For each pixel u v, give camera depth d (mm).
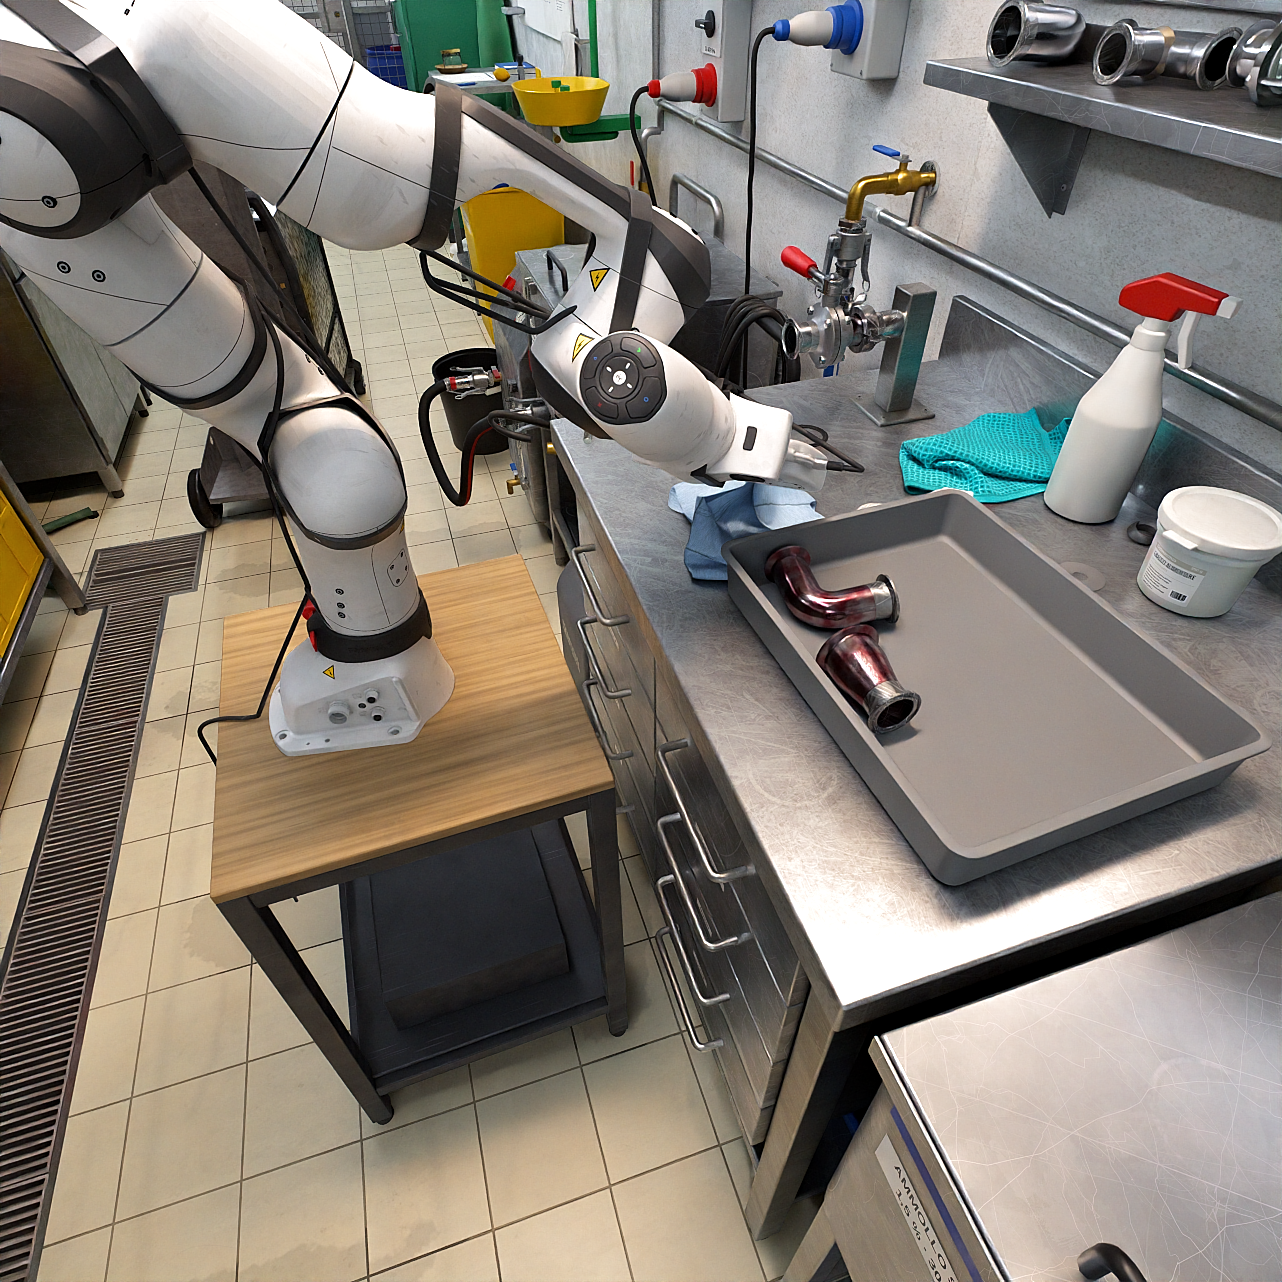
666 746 830
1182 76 802
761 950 740
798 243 1703
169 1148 1261
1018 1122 481
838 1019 539
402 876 1333
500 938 1250
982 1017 527
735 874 719
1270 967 550
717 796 766
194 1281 1137
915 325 1058
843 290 1021
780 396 1193
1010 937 561
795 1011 708
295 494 698
